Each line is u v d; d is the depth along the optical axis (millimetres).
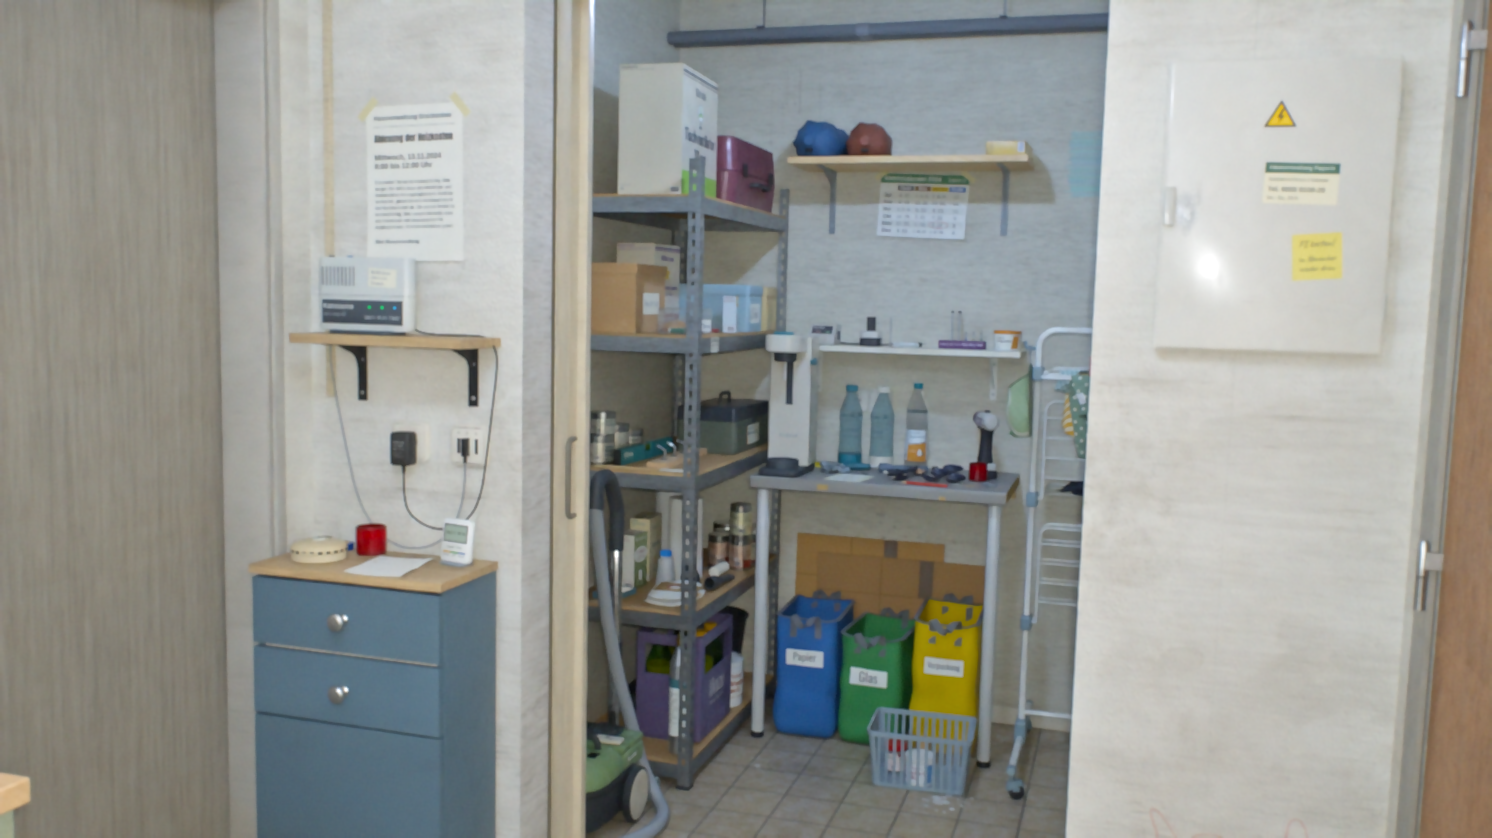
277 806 2323
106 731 2177
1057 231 3988
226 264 2341
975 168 3974
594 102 3668
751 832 3274
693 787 3566
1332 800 1970
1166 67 1944
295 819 2313
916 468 3966
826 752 3869
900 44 4083
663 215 4186
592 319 3547
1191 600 2006
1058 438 3651
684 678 3511
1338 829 1971
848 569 4279
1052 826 3358
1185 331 1938
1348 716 1951
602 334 3494
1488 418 1535
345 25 2376
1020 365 4062
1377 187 1839
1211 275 1919
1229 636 1994
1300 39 1883
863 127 3909
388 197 2378
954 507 4170
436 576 2225
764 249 4286
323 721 2286
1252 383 1949
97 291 2105
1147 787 2055
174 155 2240
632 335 3467
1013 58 3980
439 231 2350
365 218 2402
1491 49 1615
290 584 2268
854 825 3333
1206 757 2022
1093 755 2076
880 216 4150
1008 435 4094
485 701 2355
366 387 2431
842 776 3676
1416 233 1860
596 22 3651
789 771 3705
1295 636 1964
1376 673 1933
